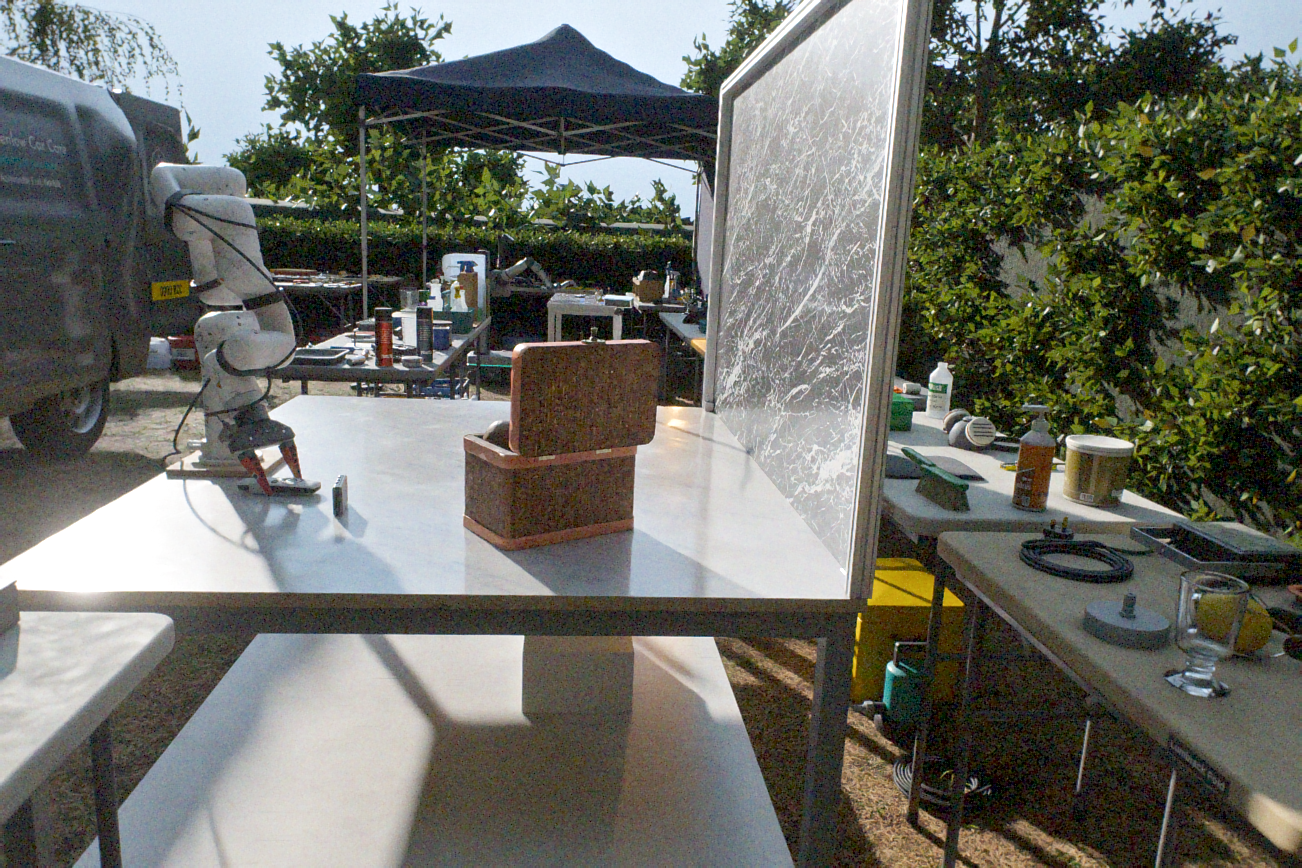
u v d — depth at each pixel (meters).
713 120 7.037
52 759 0.908
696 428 2.591
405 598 1.314
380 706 1.995
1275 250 2.173
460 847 1.549
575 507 1.570
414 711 1.981
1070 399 2.898
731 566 1.487
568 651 1.978
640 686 2.140
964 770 1.739
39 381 4.244
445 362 3.737
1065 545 1.616
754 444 2.237
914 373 4.455
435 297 4.750
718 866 1.532
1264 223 2.160
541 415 1.446
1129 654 1.223
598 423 1.516
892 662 2.433
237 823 1.584
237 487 1.799
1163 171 2.415
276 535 1.532
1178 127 2.444
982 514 1.858
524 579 1.388
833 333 1.595
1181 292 2.526
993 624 3.191
